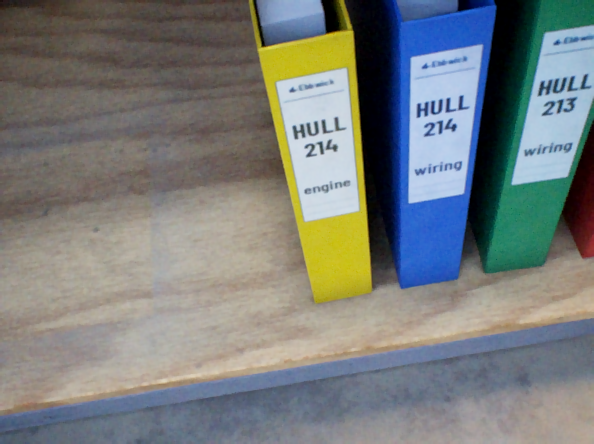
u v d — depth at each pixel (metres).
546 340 0.652
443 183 0.514
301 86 0.414
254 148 0.762
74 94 0.845
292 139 0.451
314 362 0.626
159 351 0.636
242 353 0.625
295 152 0.462
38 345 0.655
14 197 0.763
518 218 0.567
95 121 0.815
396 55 0.417
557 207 0.560
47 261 0.709
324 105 0.430
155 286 0.676
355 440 0.795
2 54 0.905
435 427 0.793
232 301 0.657
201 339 0.638
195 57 0.857
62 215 0.740
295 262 0.673
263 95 0.806
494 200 0.561
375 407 0.814
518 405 0.796
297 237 0.689
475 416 0.794
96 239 0.717
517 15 0.430
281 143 0.452
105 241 0.714
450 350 0.643
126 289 0.678
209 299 0.661
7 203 0.759
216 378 0.627
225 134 0.779
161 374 0.623
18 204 0.756
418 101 0.437
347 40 0.390
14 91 0.861
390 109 0.488
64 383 0.629
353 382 0.834
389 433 0.795
